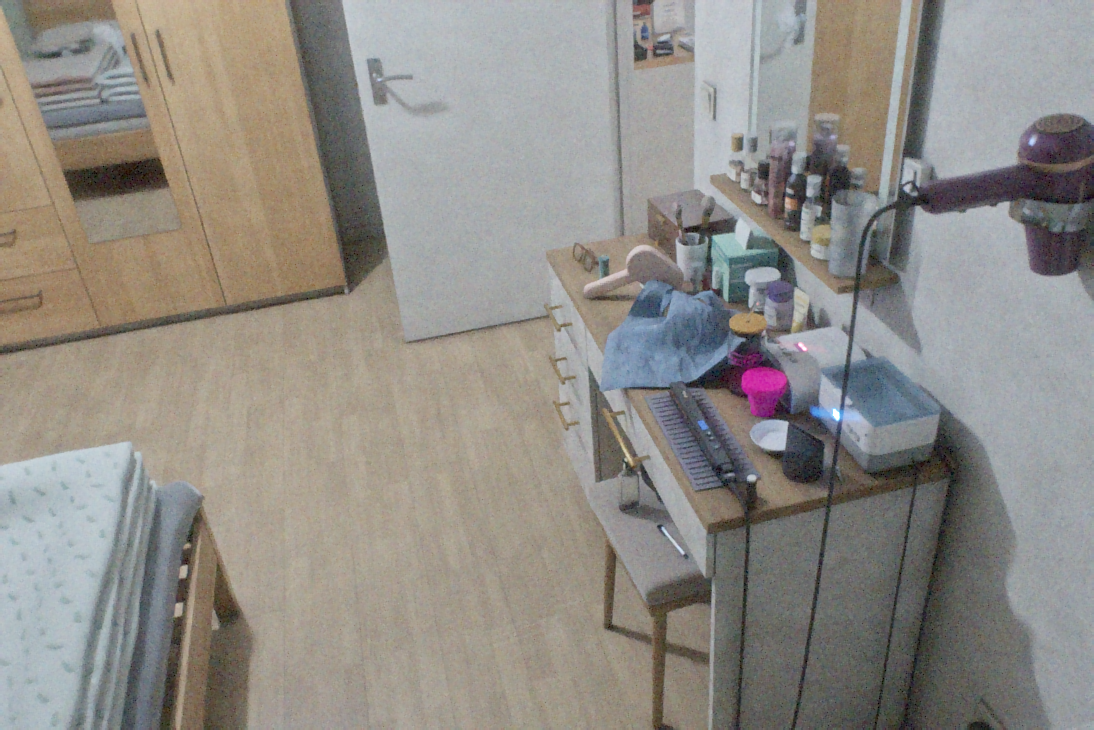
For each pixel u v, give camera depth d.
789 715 1.856
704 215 2.180
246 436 3.154
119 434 3.224
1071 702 1.438
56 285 3.661
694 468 1.632
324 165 4.144
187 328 3.847
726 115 2.296
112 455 1.990
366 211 4.430
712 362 1.841
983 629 1.634
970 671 1.701
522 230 3.476
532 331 3.606
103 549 1.737
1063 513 1.372
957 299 1.523
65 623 1.581
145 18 3.265
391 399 3.278
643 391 1.852
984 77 1.357
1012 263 1.376
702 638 2.274
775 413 1.756
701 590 1.861
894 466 1.580
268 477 2.953
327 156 4.254
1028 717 1.555
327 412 3.240
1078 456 1.318
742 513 1.530
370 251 4.356
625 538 1.940
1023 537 1.475
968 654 1.697
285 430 3.167
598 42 3.188
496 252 3.496
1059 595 1.417
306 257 3.851
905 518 1.639
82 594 1.639
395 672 2.259
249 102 3.490
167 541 2.039
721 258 2.121
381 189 3.266
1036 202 1.151
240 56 3.402
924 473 1.579
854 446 1.598
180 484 2.235
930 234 1.562
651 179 3.754
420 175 3.274
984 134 1.381
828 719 1.896
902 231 1.641
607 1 3.170
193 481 2.965
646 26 3.768
